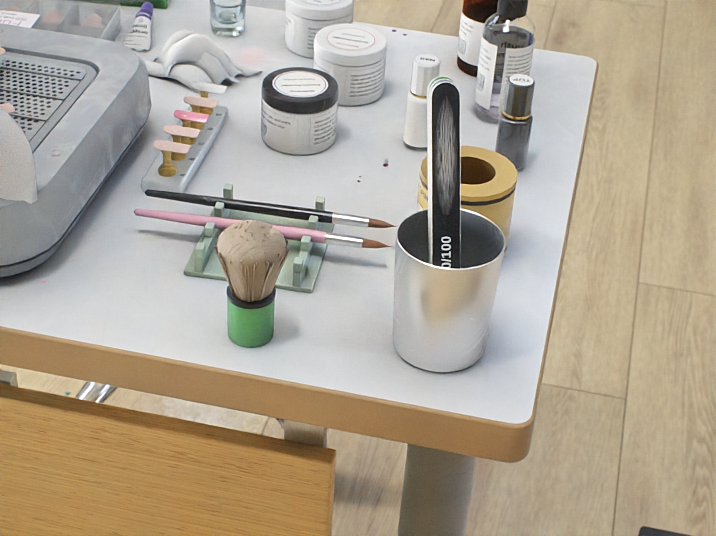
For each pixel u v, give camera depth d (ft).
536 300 3.090
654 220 7.989
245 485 3.291
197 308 2.996
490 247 2.856
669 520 6.025
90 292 3.022
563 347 6.976
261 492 3.293
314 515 3.297
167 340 2.901
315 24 3.917
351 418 2.827
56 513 3.501
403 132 3.670
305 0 3.935
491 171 3.172
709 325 7.195
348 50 3.696
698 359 6.958
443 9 10.167
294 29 3.958
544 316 3.043
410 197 3.410
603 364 6.882
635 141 8.728
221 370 2.836
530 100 3.427
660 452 6.379
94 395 5.911
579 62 4.064
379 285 3.103
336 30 3.788
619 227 7.908
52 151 3.105
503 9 3.570
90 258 3.125
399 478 6.144
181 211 3.302
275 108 3.477
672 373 6.855
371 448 6.292
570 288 7.394
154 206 3.313
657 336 7.093
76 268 3.091
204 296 3.033
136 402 6.457
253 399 2.857
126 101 3.355
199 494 3.344
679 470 6.287
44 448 3.374
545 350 2.949
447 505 3.879
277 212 3.201
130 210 3.293
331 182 3.446
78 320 2.939
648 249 7.741
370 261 3.177
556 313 7.205
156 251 3.162
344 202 3.374
